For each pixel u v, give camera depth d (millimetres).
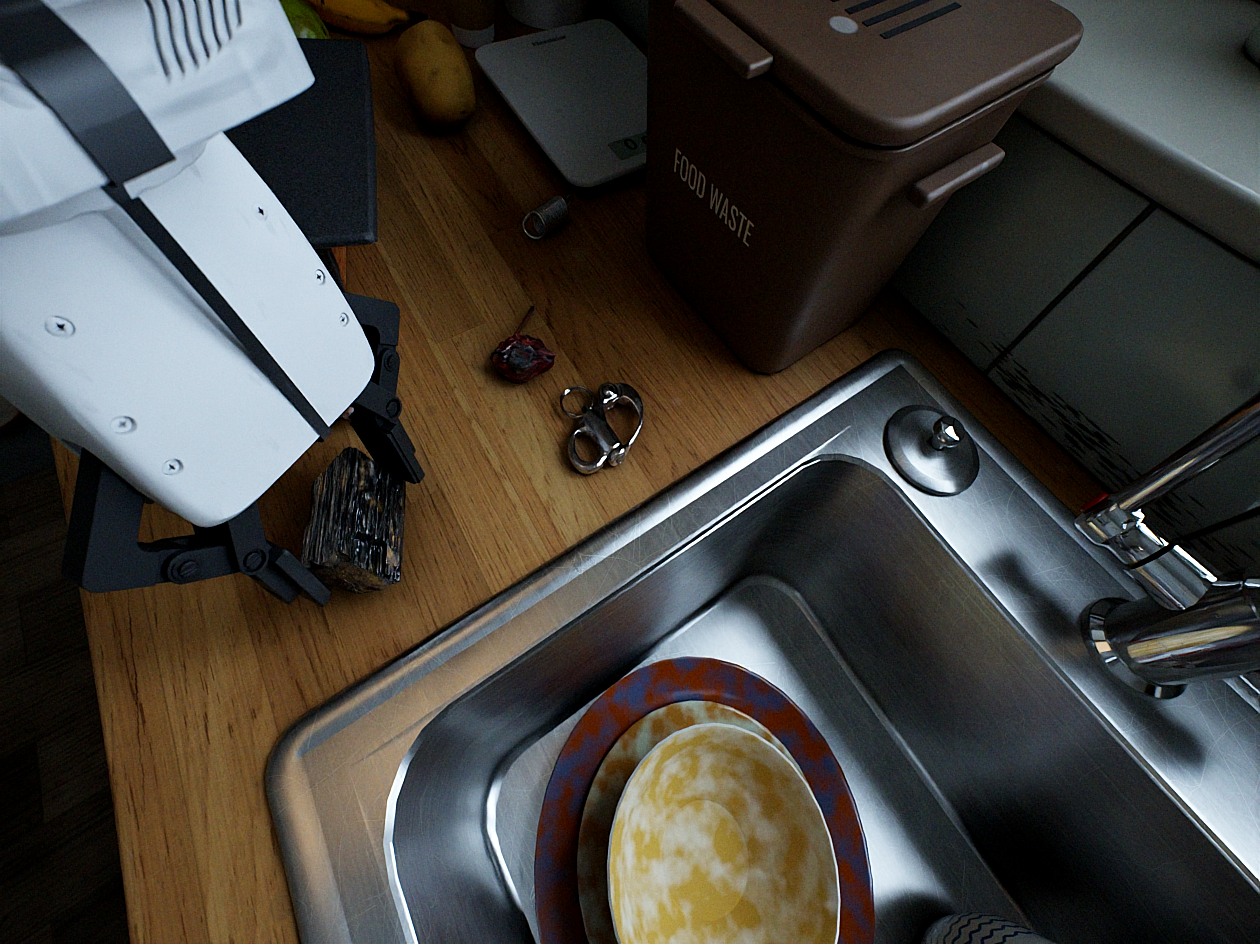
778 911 350
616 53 534
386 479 285
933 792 426
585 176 440
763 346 356
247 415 192
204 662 265
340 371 225
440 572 296
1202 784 282
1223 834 273
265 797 242
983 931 335
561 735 420
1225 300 284
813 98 231
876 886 394
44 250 140
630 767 396
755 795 380
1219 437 237
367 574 262
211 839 234
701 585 411
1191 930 300
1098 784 309
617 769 393
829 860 334
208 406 180
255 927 223
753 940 345
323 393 220
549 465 334
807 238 278
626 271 420
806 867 349
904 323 422
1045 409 374
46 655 1085
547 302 397
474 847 350
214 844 234
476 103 503
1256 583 247
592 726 407
